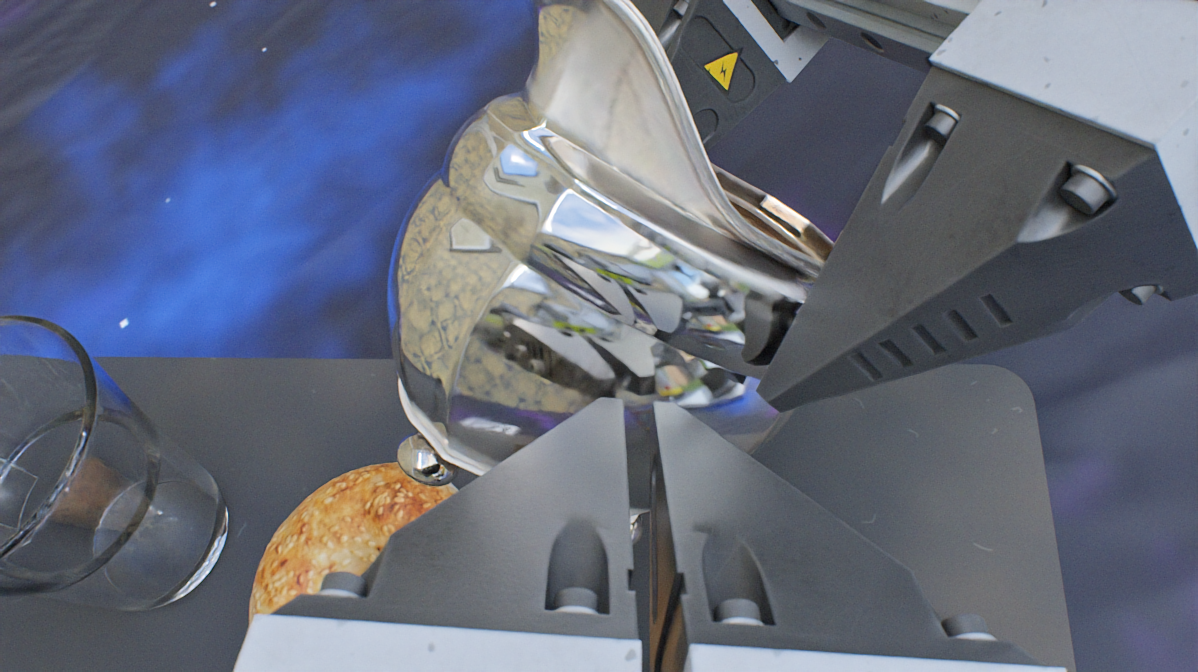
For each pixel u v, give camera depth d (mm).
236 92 435
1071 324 142
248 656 90
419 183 385
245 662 89
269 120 421
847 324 149
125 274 388
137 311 376
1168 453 276
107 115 443
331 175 396
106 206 411
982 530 270
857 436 291
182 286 379
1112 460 278
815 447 292
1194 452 275
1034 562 263
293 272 372
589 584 111
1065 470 279
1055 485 277
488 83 408
